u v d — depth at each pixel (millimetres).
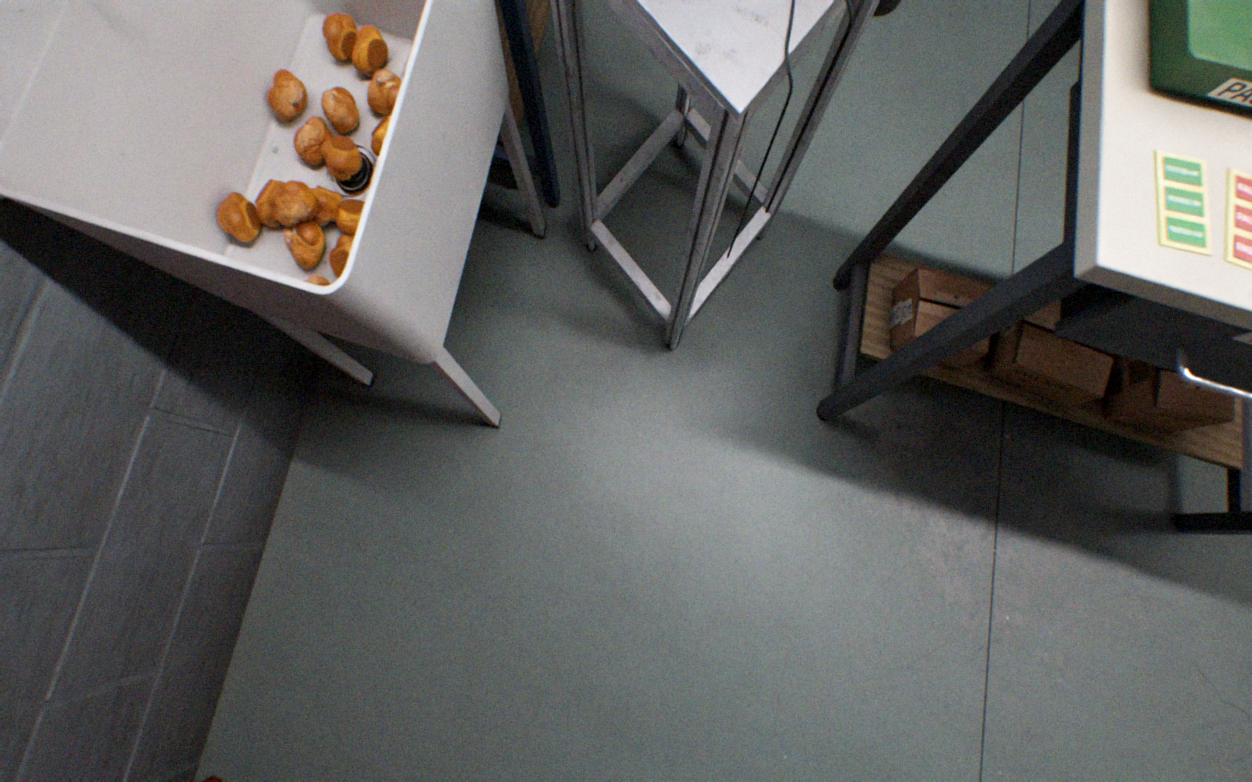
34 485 802
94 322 844
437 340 885
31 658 844
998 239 1546
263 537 1337
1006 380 1292
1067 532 1401
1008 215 1561
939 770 1294
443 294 871
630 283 1387
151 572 1034
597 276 1503
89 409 861
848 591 1364
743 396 1450
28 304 755
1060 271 638
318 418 1418
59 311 792
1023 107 1626
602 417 1432
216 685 1269
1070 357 1201
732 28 640
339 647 1318
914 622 1354
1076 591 1375
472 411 1429
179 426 1035
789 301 1501
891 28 1668
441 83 713
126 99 717
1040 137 1609
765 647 1336
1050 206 1568
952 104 1623
